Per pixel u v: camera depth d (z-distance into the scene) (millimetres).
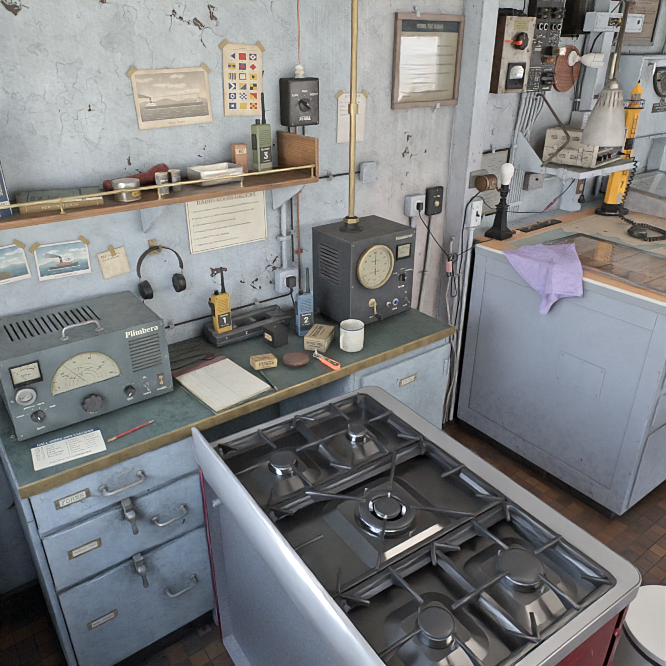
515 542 1286
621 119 2337
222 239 2026
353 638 978
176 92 1757
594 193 3339
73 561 1555
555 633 1053
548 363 2505
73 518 1508
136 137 1737
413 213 2489
